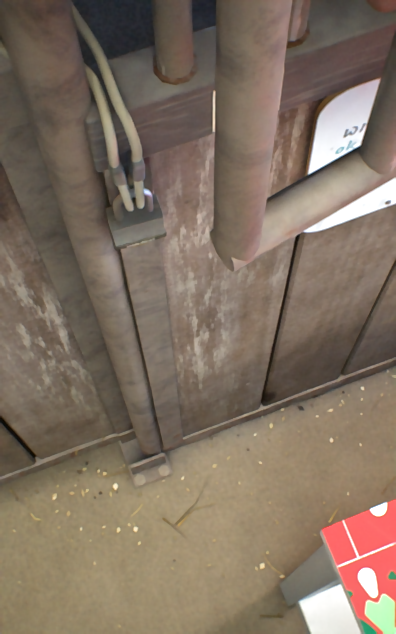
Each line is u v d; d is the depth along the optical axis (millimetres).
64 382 1413
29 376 1331
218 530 1798
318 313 1351
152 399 1450
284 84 725
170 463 1839
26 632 1734
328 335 1485
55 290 1092
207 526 1800
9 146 775
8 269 998
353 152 630
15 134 763
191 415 1632
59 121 659
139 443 1733
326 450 1851
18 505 1809
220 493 1821
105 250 879
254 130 457
